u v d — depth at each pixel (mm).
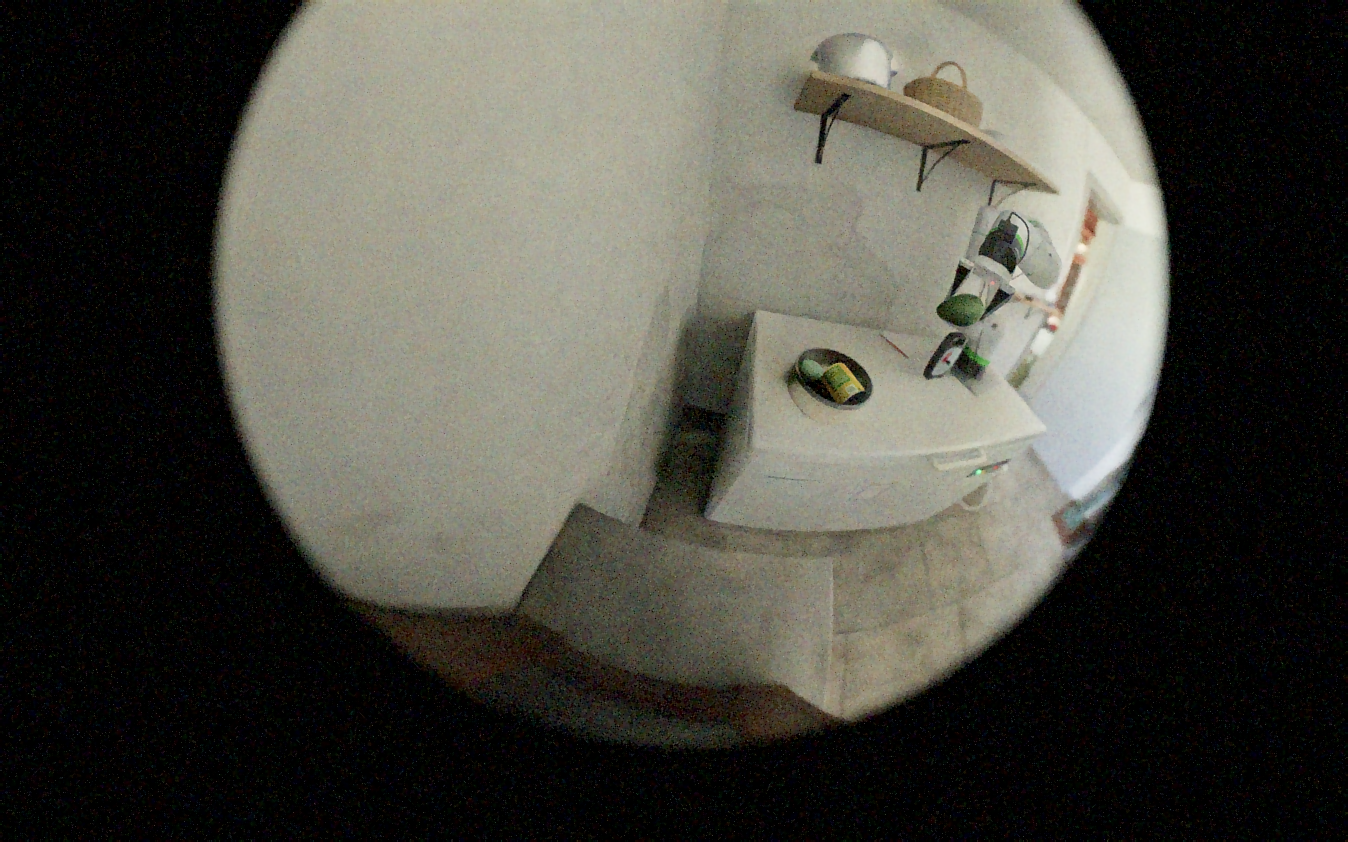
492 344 136
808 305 972
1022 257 227
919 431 376
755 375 608
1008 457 260
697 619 110
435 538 52
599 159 223
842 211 792
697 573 171
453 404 100
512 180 131
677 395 1059
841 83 414
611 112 217
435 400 88
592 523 221
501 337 144
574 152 185
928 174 588
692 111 490
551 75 127
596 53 159
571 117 166
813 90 499
